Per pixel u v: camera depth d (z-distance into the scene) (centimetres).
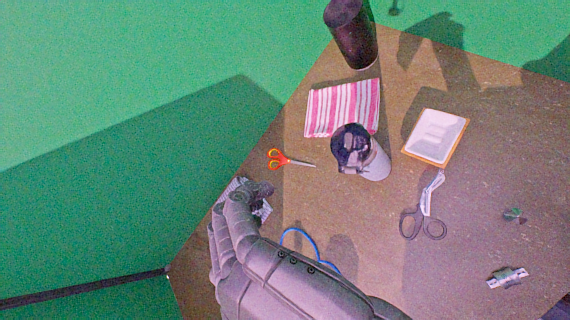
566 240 41.7
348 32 56.4
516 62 50.3
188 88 58.0
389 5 61.1
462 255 48.6
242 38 59.3
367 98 66.5
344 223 62.9
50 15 36.9
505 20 43.6
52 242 58.9
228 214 13.6
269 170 80.6
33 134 44.1
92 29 40.9
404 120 61.0
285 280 10.1
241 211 13.4
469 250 48.2
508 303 43.6
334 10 60.6
